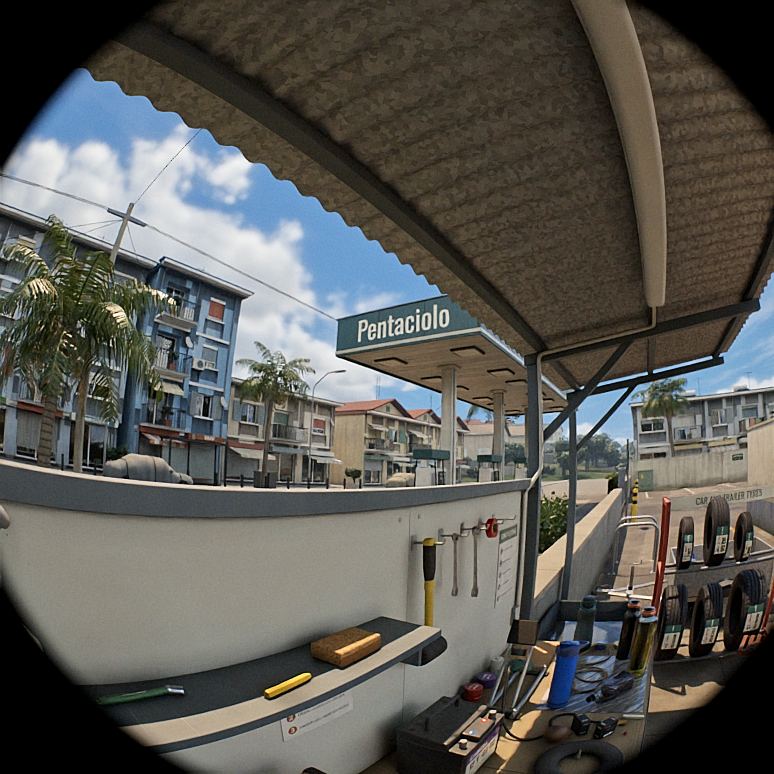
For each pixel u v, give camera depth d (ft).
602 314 4.872
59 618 0.853
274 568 1.842
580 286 4.124
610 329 5.435
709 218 2.702
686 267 3.623
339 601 2.188
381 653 1.855
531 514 5.417
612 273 3.883
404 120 2.056
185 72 1.314
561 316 4.923
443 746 1.885
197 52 1.253
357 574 2.359
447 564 3.336
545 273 3.857
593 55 1.445
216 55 1.347
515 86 1.744
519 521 5.093
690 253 3.374
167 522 1.408
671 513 33.255
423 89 1.785
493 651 4.195
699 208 2.585
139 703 0.873
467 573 3.662
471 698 3.235
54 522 0.972
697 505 7.858
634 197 2.364
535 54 1.487
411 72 1.697
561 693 2.842
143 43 1.028
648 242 2.710
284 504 1.861
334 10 1.221
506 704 3.079
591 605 4.275
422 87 1.775
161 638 1.223
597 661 3.708
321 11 1.221
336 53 1.494
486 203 2.854
